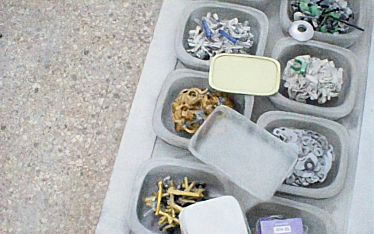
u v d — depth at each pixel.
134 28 2.520
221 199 1.264
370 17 1.572
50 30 2.527
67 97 2.394
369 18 1.571
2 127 2.346
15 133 2.334
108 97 2.389
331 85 1.426
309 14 1.516
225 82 1.421
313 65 1.434
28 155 2.294
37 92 2.406
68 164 2.276
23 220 2.188
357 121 1.450
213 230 1.236
